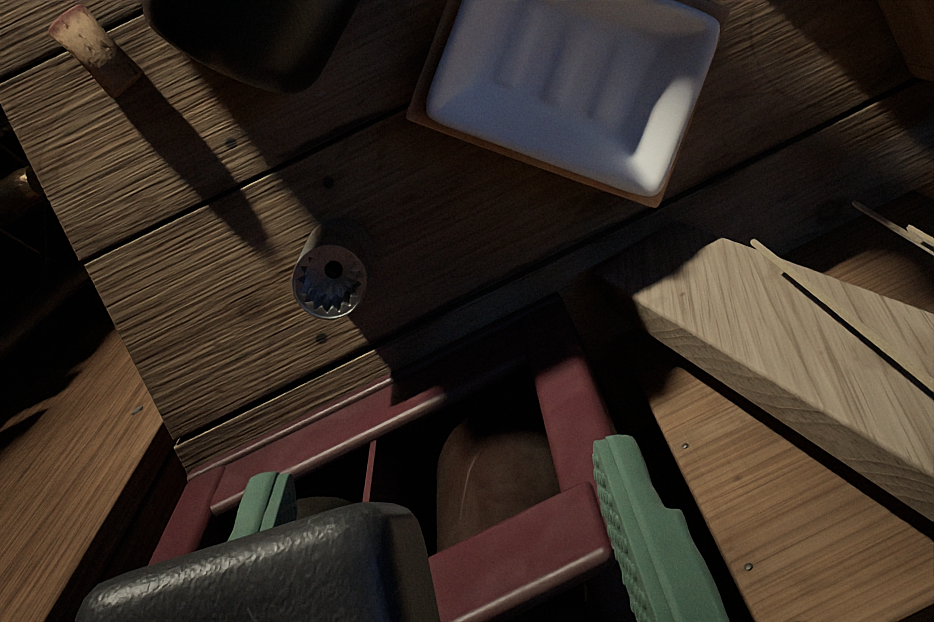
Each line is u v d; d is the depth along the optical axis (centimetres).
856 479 27.5
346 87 42.4
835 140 43.4
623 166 38.8
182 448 42.8
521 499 31.5
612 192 39.3
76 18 40.0
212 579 6.0
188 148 42.2
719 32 38.2
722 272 35.9
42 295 78.2
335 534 6.2
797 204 43.5
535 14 40.0
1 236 120.4
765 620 24.2
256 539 6.3
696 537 43.9
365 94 42.5
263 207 42.5
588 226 43.1
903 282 36.4
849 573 24.3
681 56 39.0
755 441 31.3
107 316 86.1
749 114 43.2
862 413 24.3
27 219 127.6
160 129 42.1
